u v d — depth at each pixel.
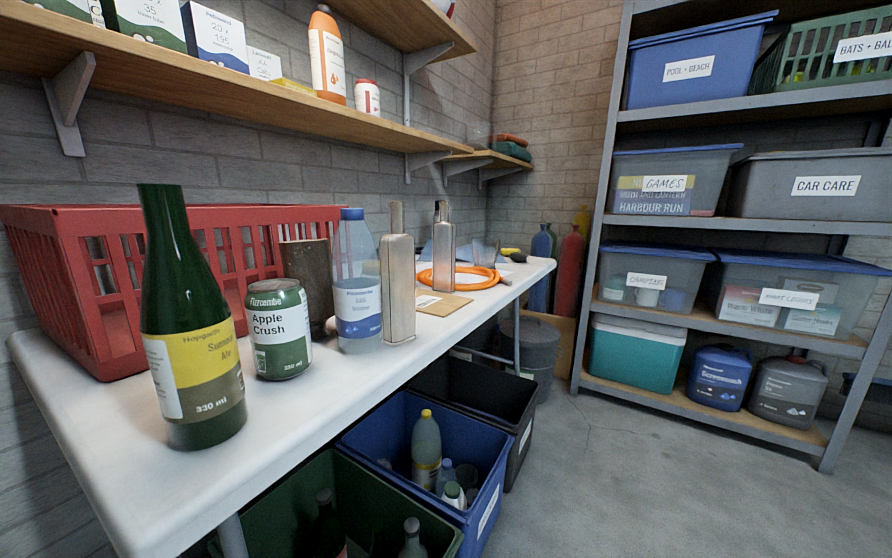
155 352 0.241
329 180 1.013
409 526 0.636
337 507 0.905
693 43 1.103
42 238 0.349
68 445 0.285
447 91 1.501
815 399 1.172
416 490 0.757
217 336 0.260
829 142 1.254
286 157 0.881
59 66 0.461
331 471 0.879
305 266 0.443
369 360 0.424
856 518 0.976
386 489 0.761
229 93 0.572
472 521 0.729
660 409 1.382
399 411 1.139
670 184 1.224
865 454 1.227
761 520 0.967
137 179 0.629
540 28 1.698
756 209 1.105
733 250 1.339
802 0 1.103
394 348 0.459
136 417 0.310
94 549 0.657
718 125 1.397
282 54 0.831
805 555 0.872
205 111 0.708
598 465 1.162
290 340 0.361
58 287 0.364
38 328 0.515
